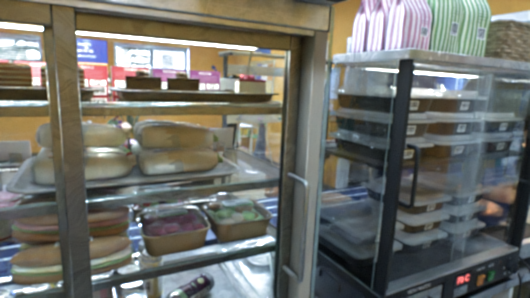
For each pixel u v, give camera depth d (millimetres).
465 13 842
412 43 755
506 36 910
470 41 865
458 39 855
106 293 810
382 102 818
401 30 740
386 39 776
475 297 1015
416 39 757
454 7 809
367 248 1020
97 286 587
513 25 906
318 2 579
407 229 1027
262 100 693
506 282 1089
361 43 848
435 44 800
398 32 749
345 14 4464
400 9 743
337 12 4600
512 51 933
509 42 923
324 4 592
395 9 755
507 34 904
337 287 839
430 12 775
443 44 814
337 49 4641
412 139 988
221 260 693
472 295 1011
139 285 785
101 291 801
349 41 4407
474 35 866
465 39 859
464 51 867
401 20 739
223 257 694
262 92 710
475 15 856
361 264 941
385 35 790
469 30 856
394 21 757
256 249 728
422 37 767
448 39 820
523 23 915
